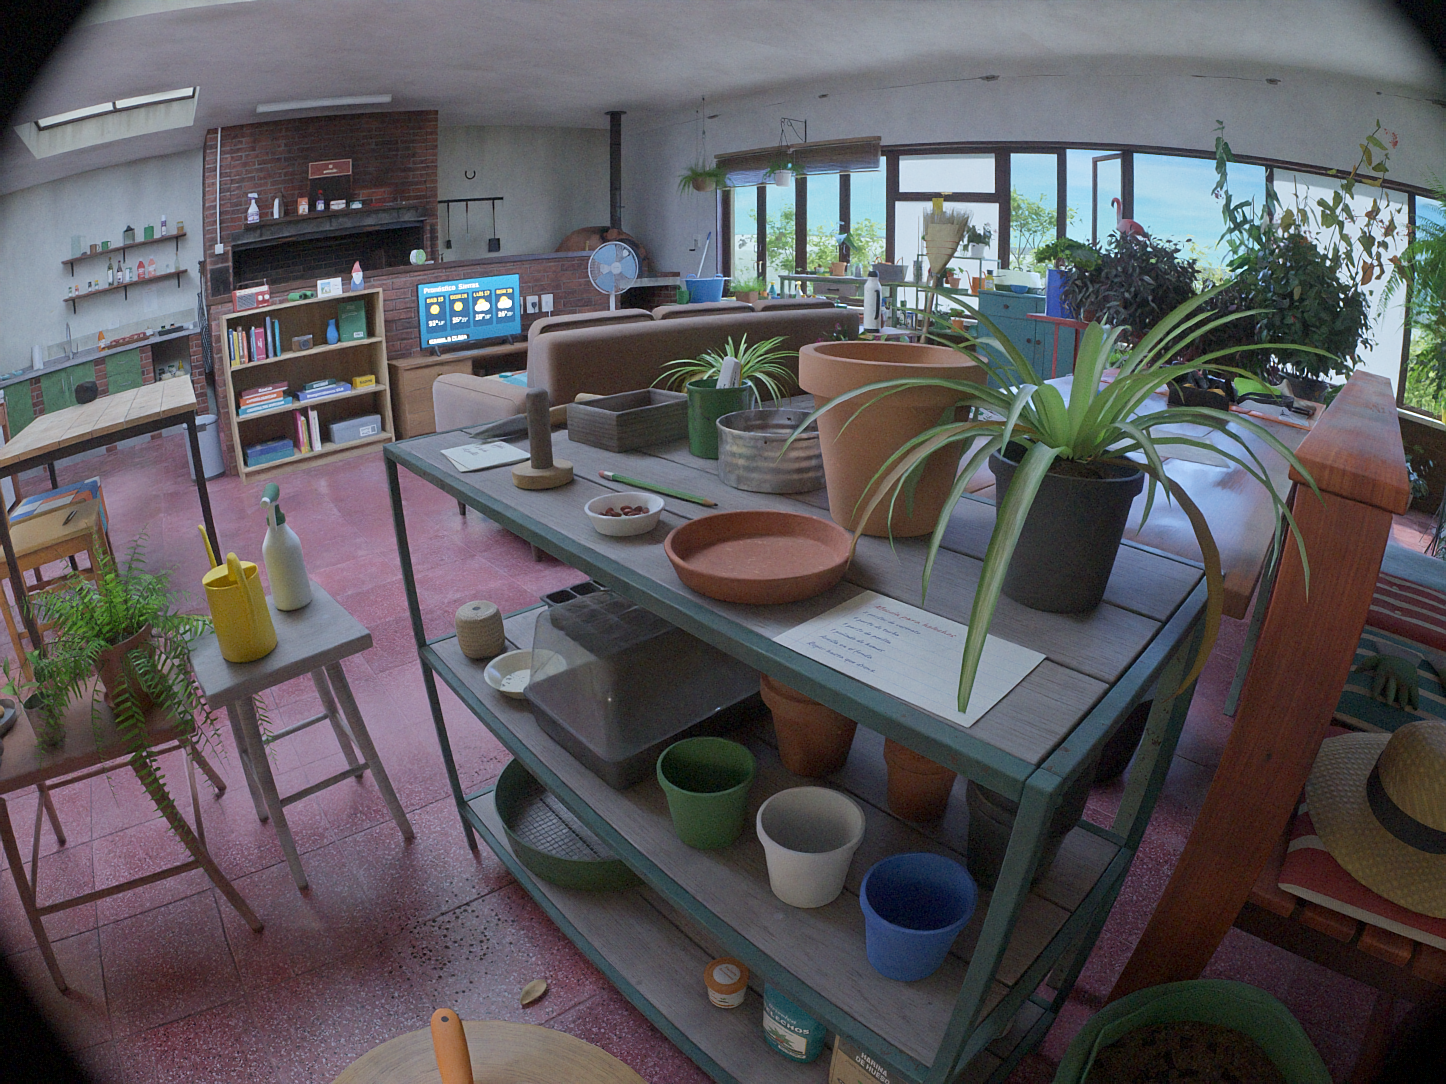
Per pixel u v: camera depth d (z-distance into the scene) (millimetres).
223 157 4654
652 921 1026
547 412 796
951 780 757
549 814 1247
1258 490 935
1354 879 543
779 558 603
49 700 819
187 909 1010
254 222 4986
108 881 1006
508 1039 506
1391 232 2361
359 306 3923
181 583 2384
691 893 687
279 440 3844
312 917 1073
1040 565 510
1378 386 1202
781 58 5041
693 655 1119
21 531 1668
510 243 7692
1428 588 1184
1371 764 694
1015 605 534
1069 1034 886
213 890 1076
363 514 3112
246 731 1040
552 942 1104
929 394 583
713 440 894
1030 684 434
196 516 3141
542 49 4452
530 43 4265
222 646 1021
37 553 1569
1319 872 571
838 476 662
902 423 606
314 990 923
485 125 6989
